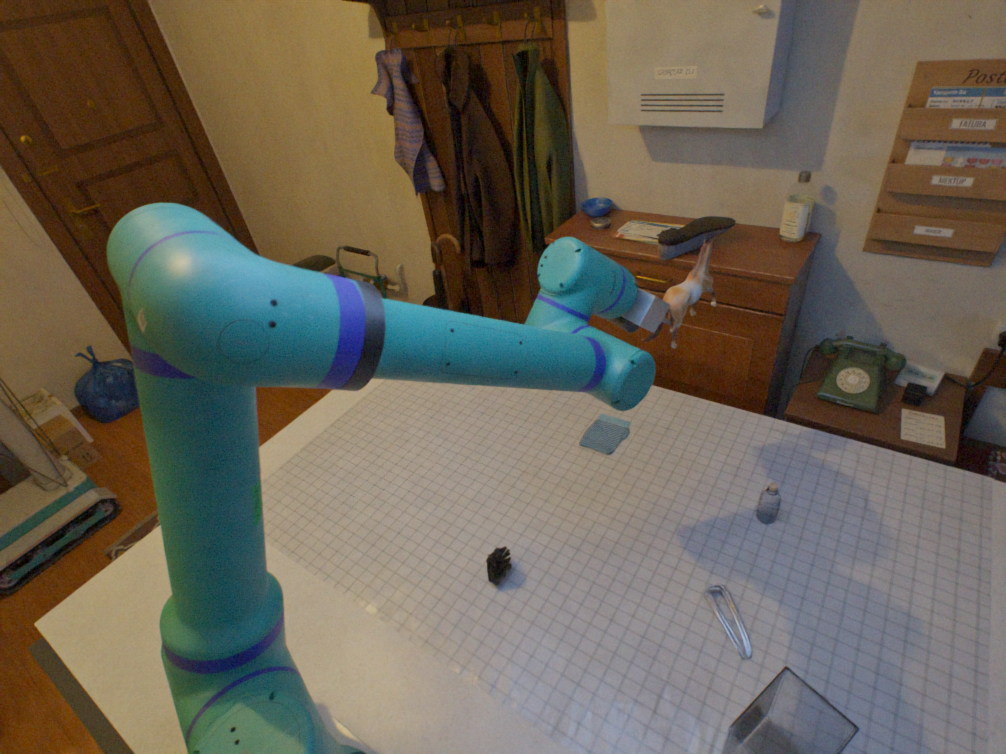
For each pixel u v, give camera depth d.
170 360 0.444
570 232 1.973
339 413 1.617
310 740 0.655
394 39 2.205
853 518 1.111
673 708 0.887
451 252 2.759
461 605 1.080
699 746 0.841
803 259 1.598
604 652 0.971
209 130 3.461
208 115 3.370
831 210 1.661
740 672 0.915
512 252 2.515
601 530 1.171
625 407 0.834
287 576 1.191
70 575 2.386
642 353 0.813
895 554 1.039
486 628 1.036
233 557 0.677
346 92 2.571
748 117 1.501
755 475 1.229
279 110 2.938
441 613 1.073
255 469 0.667
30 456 2.406
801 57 1.492
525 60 1.876
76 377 3.270
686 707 0.885
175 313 0.418
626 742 0.859
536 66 1.836
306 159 3.044
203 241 0.467
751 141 1.682
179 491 0.613
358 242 3.204
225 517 0.646
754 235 1.758
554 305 0.903
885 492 1.148
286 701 0.694
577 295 0.897
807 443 1.280
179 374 0.551
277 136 3.080
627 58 1.598
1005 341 1.535
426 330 0.573
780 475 1.219
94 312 3.252
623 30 1.561
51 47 2.776
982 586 0.970
